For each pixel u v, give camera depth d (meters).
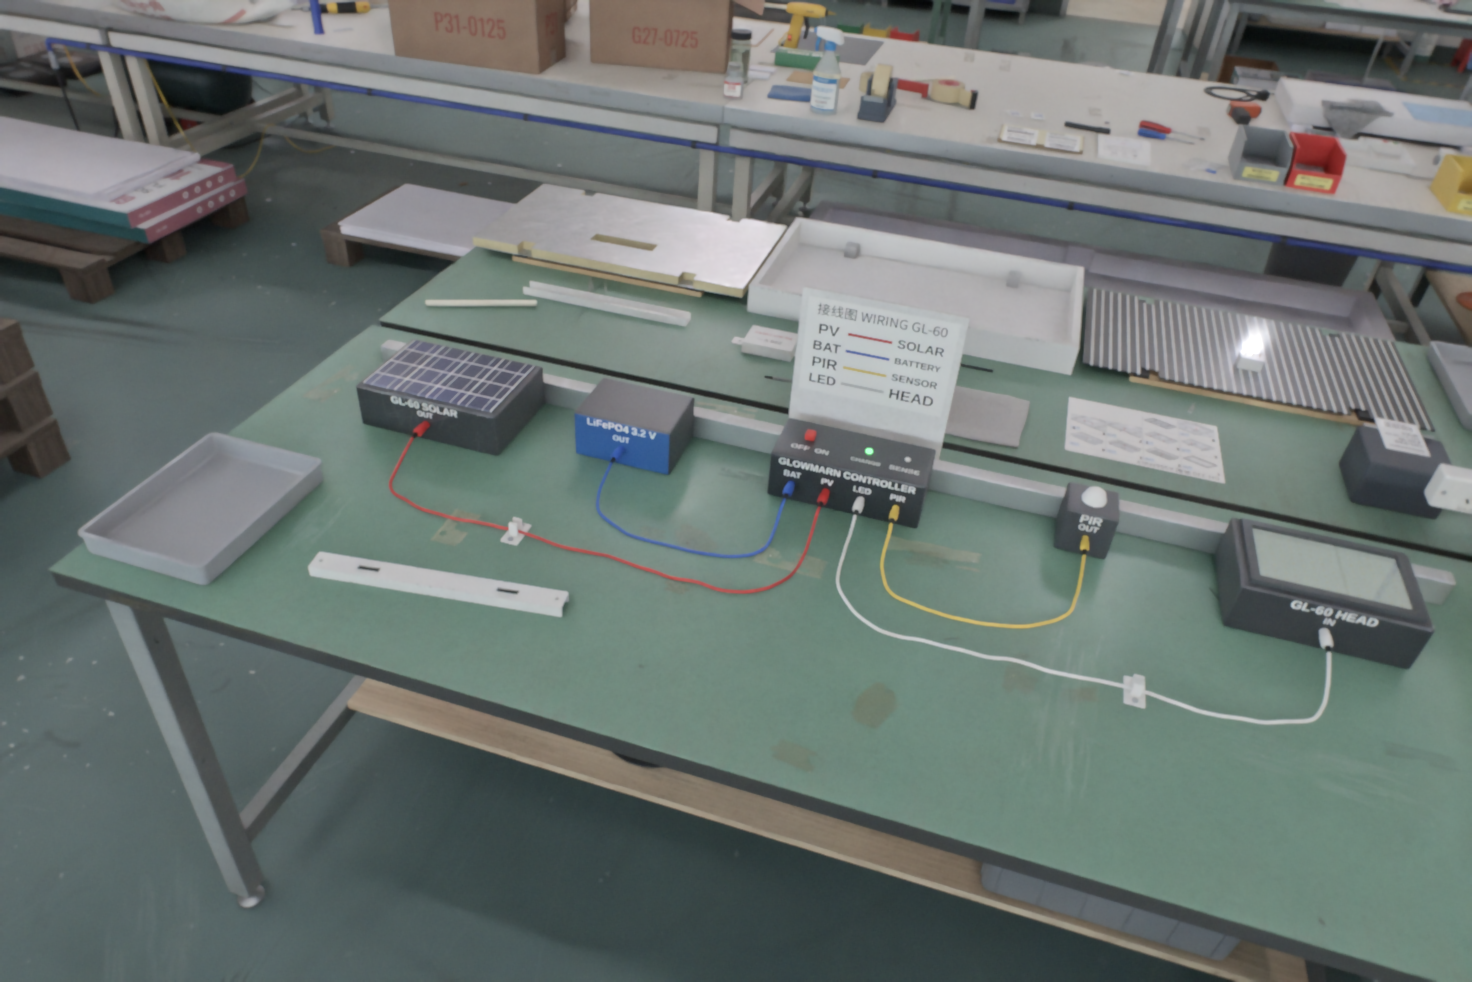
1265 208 2.900
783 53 3.552
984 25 7.610
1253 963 1.555
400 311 1.832
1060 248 3.574
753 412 1.628
